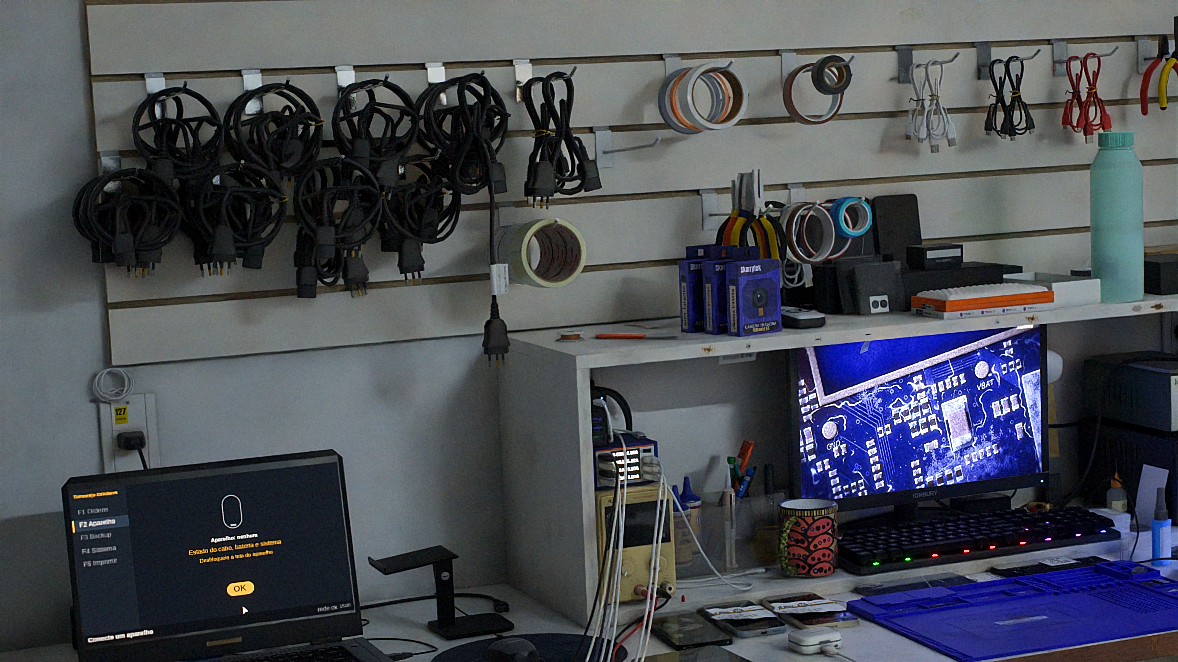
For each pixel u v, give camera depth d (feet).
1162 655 8.586
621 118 9.891
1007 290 9.741
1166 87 10.661
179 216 8.538
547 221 9.182
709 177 10.093
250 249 8.696
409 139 9.044
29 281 8.989
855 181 10.447
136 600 8.526
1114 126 10.948
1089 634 8.570
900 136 10.471
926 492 10.216
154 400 9.209
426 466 9.748
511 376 9.650
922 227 10.568
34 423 9.052
